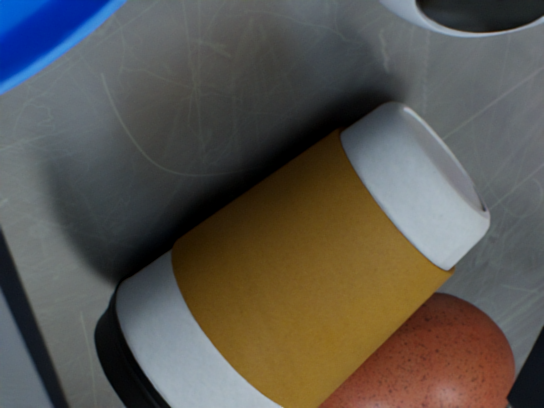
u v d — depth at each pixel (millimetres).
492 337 409
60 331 369
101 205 320
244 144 320
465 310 410
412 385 395
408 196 298
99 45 268
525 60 333
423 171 296
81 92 279
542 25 322
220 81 294
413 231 301
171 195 328
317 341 312
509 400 82
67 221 321
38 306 352
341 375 327
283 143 326
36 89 273
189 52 280
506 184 390
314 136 328
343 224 301
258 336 310
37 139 288
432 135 328
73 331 372
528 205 409
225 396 318
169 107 295
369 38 300
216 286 312
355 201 299
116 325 325
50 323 363
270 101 308
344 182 301
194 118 302
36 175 299
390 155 298
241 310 309
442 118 343
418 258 304
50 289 347
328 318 309
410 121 312
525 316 493
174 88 290
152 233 341
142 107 291
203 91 295
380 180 299
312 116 320
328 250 302
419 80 323
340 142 307
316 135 328
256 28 282
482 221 309
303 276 305
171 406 319
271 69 297
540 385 80
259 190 318
